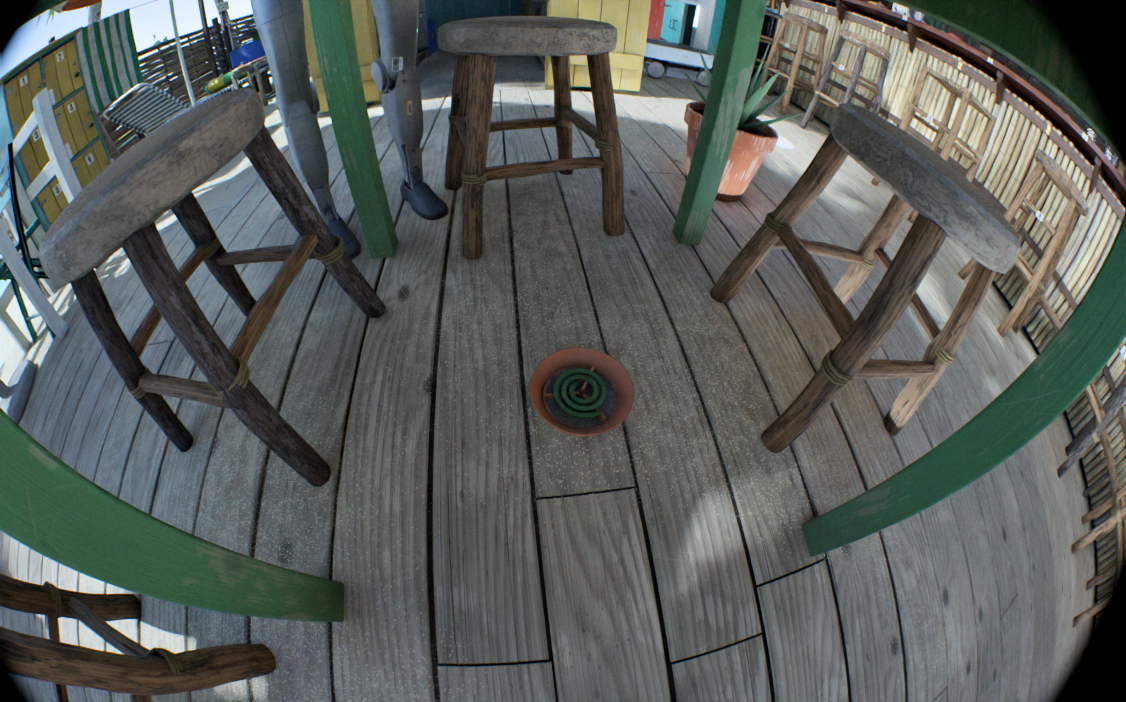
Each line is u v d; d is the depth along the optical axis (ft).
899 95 4.148
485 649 1.189
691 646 1.180
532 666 1.153
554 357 1.954
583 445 1.743
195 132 0.659
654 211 2.998
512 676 1.124
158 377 1.170
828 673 0.985
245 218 3.063
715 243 2.773
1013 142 1.826
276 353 2.014
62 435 1.395
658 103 5.353
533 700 1.063
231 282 1.904
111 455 1.432
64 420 1.481
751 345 2.141
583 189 3.174
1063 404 0.258
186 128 0.641
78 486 0.276
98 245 0.527
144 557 0.397
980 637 0.721
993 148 2.364
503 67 6.918
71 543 0.218
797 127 5.894
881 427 1.771
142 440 1.552
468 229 2.368
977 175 2.993
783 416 1.614
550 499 1.587
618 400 1.878
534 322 2.193
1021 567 0.855
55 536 0.184
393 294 2.318
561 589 1.352
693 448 1.735
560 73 2.401
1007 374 2.060
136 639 0.803
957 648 0.771
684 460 1.698
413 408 1.834
